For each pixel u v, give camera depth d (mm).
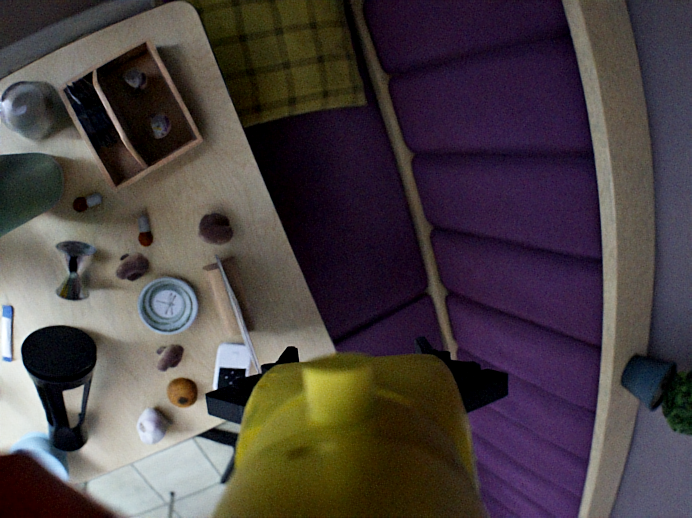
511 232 808
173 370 652
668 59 459
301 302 711
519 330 904
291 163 956
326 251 1024
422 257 1166
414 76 867
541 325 846
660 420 694
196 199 614
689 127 473
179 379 652
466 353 1177
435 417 126
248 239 656
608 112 477
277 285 689
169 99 563
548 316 798
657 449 714
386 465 76
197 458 1510
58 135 520
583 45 453
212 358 673
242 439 137
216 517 70
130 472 1416
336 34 822
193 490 1534
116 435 635
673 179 537
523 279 822
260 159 925
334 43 828
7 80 472
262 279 677
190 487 1526
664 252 601
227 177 625
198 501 1554
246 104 795
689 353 590
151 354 634
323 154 983
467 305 1075
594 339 704
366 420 99
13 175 344
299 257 998
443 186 925
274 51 784
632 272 576
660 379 554
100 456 630
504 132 701
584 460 851
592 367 728
